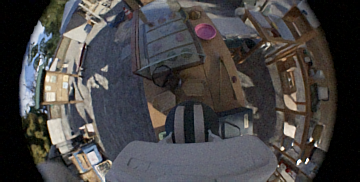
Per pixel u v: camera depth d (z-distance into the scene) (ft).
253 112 3.322
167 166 0.224
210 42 1.201
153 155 0.273
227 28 1.833
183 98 1.299
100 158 5.282
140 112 4.681
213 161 0.210
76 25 5.222
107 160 5.729
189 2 4.033
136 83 4.739
